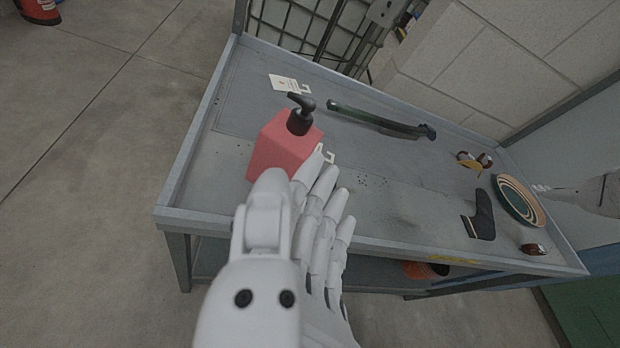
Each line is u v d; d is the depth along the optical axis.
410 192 0.576
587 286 1.474
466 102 0.828
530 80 0.759
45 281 0.731
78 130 1.020
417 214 0.540
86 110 1.083
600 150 0.764
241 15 0.546
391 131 0.663
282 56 0.649
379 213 0.489
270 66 0.618
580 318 1.472
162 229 0.323
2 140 0.885
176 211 0.295
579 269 0.665
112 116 1.121
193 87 1.444
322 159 0.155
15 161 0.866
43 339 0.668
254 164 0.358
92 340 0.705
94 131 1.046
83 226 0.846
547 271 0.619
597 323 1.408
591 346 1.412
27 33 1.172
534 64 0.713
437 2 0.624
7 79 1.012
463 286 0.969
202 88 1.472
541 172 0.897
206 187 0.361
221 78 0.498
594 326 1.415
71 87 1.114
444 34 0.635
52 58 1.155
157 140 1.150
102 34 1.371
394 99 0.777
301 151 0.313
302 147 0.316
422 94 0.796
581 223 0.767
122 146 1.062
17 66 1.061
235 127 0.450
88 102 1.109
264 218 0.057
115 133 1.082
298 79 0.641
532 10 0.591
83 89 1.134
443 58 0.692
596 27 0.627
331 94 0.672
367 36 1.492
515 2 0.576
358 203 0.480
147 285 0.830
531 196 0.818
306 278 0.120
